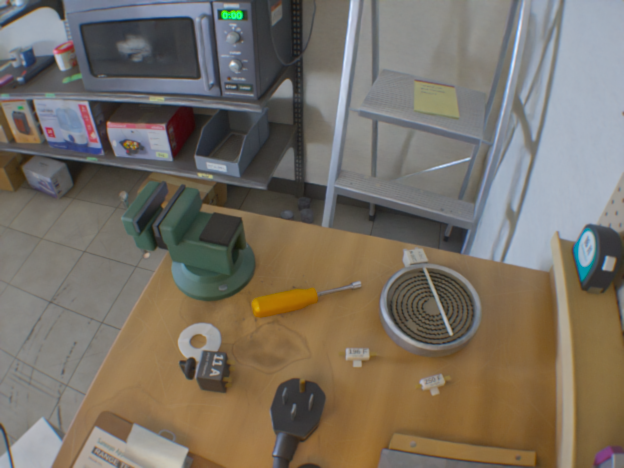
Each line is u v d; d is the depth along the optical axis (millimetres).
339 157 1227
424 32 1466
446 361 630
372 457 531
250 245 802
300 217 2143
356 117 1829
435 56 1523
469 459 503
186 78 1408
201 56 1279
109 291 1830
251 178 1659
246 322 688
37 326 1681
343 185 1242
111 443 530
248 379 618
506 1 1267
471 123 1095
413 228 2085
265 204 2210
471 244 1189
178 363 634
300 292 687
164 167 1726
